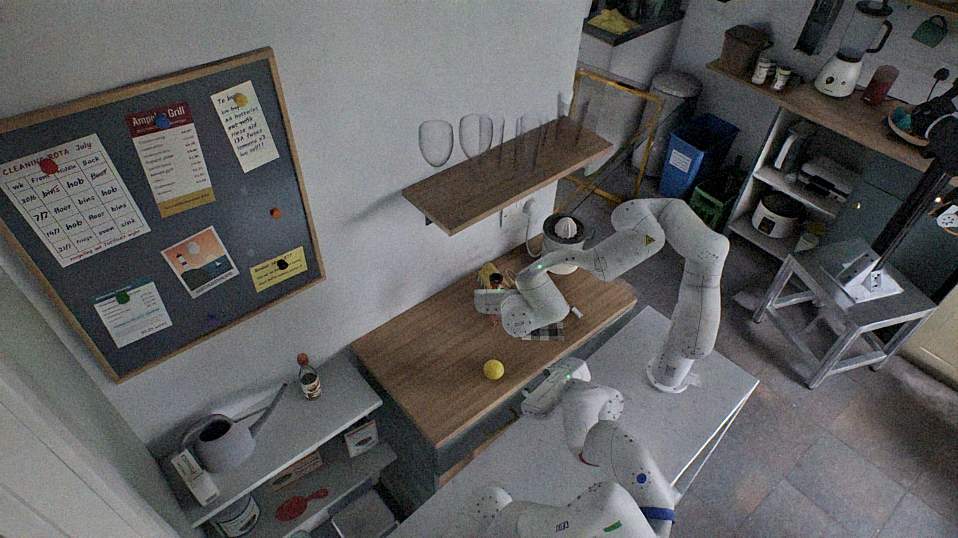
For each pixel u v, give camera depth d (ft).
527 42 4.891
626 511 3.031
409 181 4.920
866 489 8.008
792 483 8.015
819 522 7.670
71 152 3.092
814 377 8.897
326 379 5.463
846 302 8.219
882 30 9.038
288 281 4.627
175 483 4.746
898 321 8.182
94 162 3.191
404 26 4.013
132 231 3.550
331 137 4.143
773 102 10.797
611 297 6.203
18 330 2.690
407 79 4.289
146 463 4.188
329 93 3.929
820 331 9.865
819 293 8.461
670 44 11.614
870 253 8.165
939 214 7.049
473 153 5.254
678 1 11.060
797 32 9.956
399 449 6.142
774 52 10.385
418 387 5.349
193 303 4.153
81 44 2.880
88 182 3.230
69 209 3.248
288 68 3.638
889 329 9.680
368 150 4.433
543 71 5.238
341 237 4.776
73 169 3.144
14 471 2.017
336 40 3.741
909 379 9.276
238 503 5.014
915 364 9.465
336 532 7.305
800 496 7.895
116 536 2.541
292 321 4.971
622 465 3.337
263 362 5.030
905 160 8.244
